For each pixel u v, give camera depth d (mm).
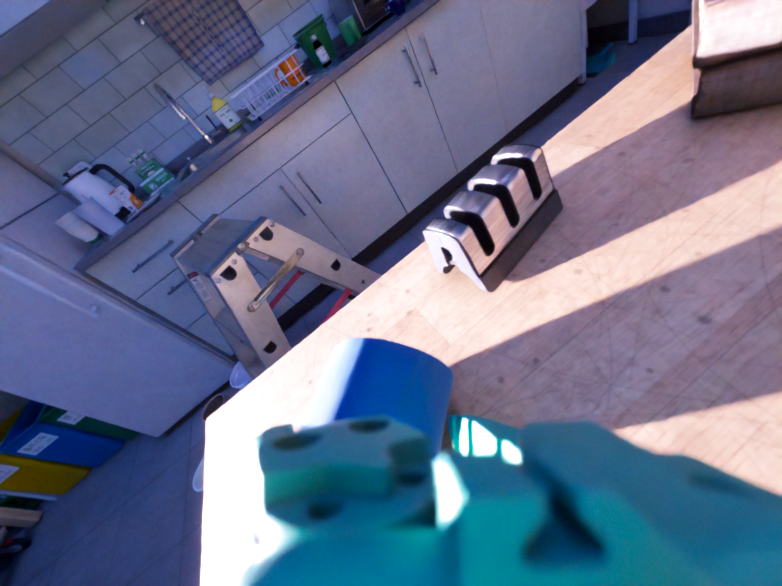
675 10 1748
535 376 146
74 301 1167
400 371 119
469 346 173
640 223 171
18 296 1086
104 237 1281
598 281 161
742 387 111
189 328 1468
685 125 200
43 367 1228
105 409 1424
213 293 1079
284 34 1534
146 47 1350
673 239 156
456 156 1661
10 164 1286
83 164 1413
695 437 108
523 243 192
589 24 2141
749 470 98
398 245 1768
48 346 1200
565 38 1639
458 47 1390
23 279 1025
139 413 1510
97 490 1654
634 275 154
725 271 136
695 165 177
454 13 1315
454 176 1789
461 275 210
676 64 243
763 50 162
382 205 1607
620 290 153
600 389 131
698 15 209
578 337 148
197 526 1211
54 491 1736
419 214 1810
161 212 1195
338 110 1297
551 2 1509
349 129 1353
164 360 1436
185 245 990
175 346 1427
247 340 819
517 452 67
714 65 177
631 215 177
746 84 172
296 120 1247
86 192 1286
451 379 135
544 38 1585
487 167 190
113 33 1289
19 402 1813
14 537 1742
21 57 1183
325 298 1778
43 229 1194
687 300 136
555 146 250
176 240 1264
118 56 1326
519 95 1683
